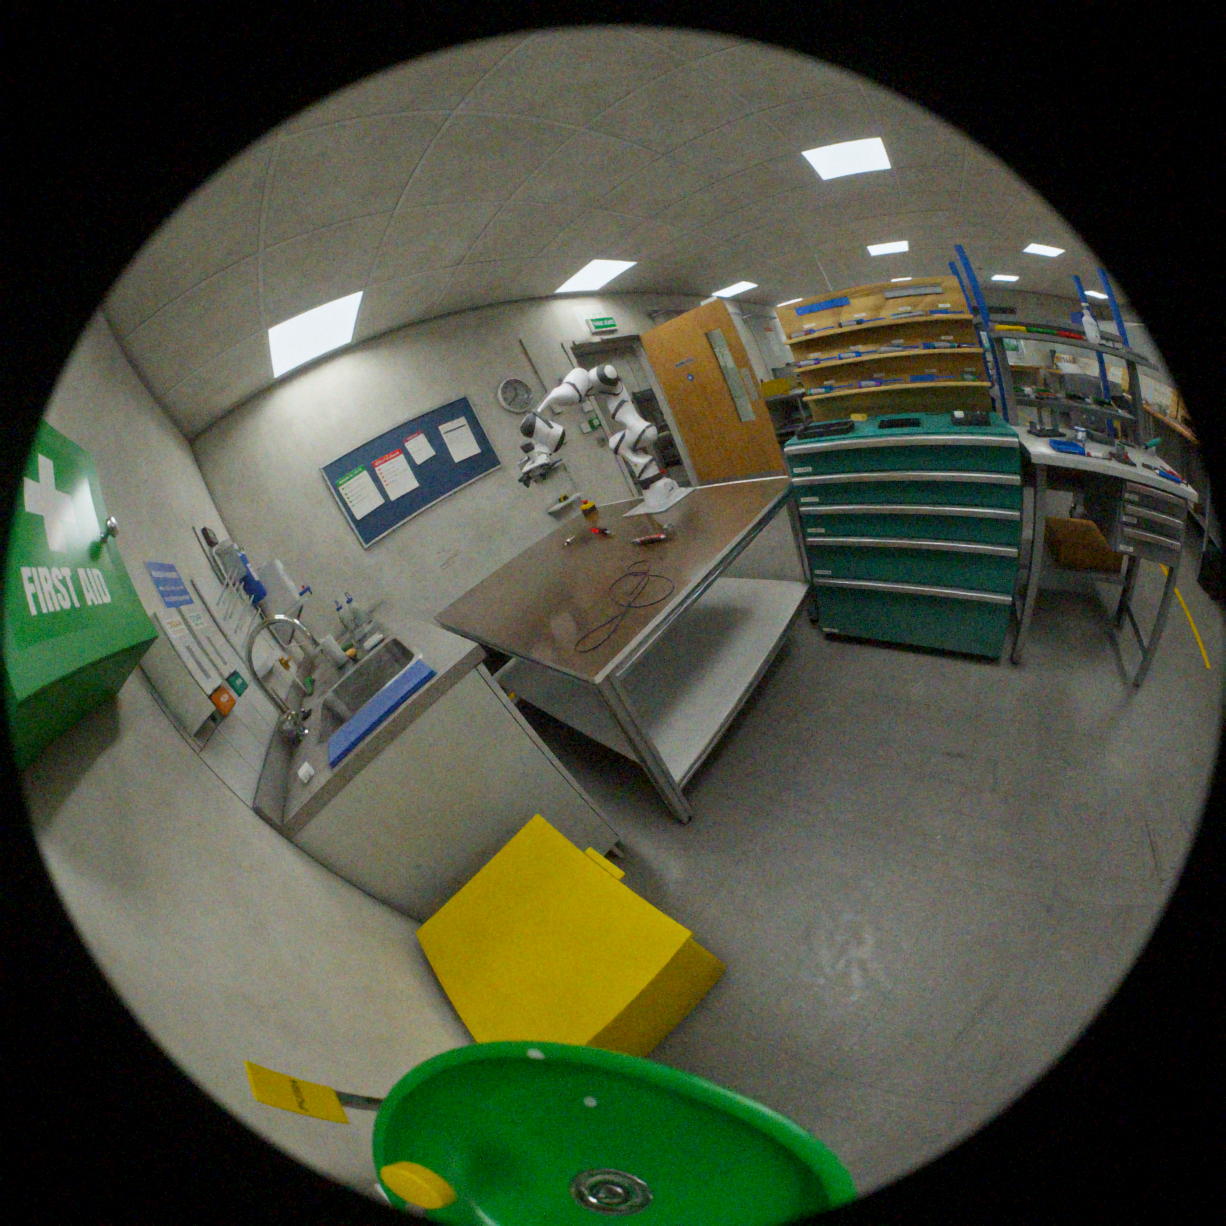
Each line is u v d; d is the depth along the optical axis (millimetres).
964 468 716
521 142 477
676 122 445
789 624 1441
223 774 404
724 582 1886
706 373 3003
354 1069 138
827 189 940
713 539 1131
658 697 1400
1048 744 621
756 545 2610
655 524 1498
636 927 473
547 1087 121
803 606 1526
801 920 739
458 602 1851
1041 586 1025
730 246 2120
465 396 2170
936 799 788
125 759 161
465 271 1442
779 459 3163
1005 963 284
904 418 899
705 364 2938
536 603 1312
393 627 1296
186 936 102
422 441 2056
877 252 2085
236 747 509
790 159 665
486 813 790
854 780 1001
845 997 499
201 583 698
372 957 403
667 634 1720
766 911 807
